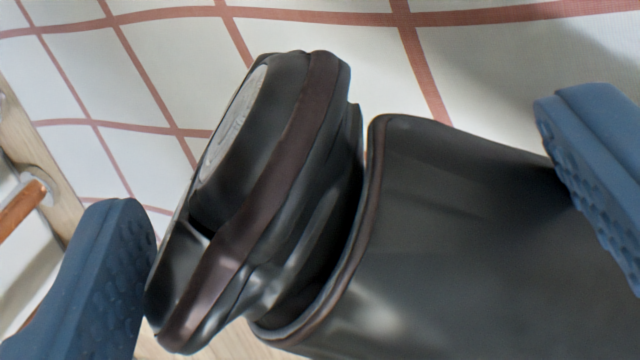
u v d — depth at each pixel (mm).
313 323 91
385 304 87
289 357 322
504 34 154
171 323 98
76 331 93
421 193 87
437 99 177
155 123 277
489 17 154
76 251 112
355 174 94
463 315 88
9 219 373
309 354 98
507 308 88
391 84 184
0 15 311
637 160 75
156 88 261
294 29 196
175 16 228
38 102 338
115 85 280
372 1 172
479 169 92
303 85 84
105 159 327
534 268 88
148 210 327
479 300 87
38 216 431
